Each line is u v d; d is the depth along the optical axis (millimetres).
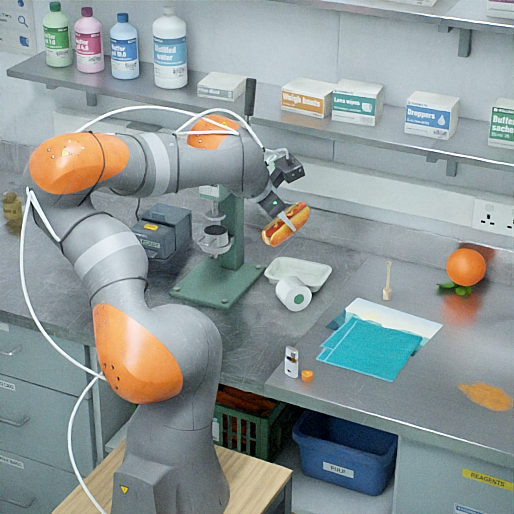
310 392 2594
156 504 2225
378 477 2815
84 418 2966
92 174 2257
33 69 3153
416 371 2671
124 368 2115
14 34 3378
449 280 3042
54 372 2938
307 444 2837
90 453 3015
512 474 2460
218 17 3065
